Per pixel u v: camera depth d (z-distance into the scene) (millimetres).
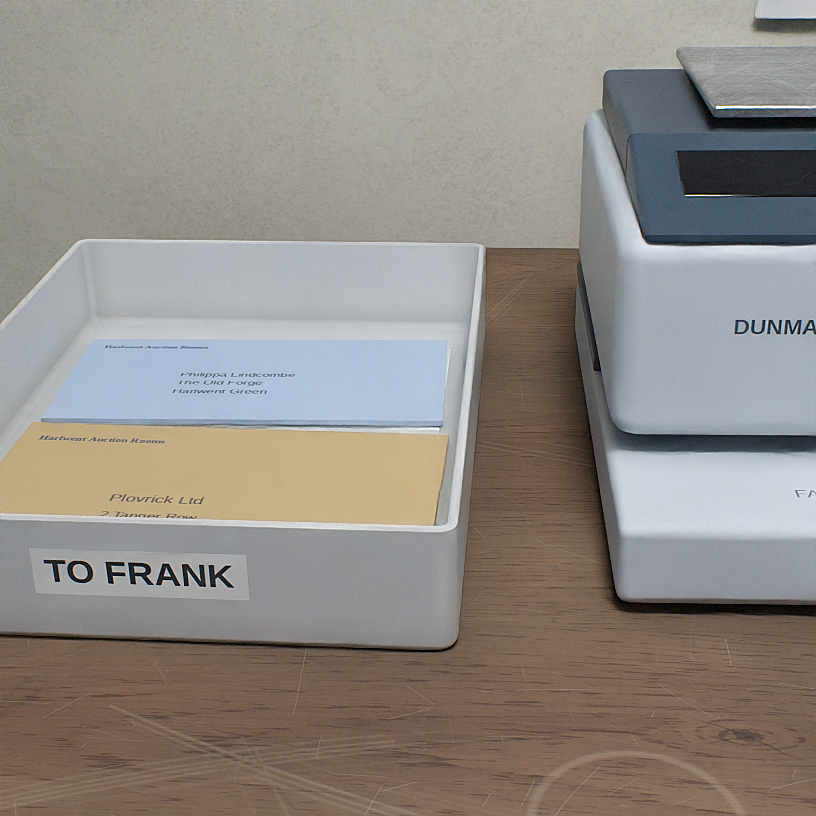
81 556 552
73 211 1034
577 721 519
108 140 1007
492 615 583
